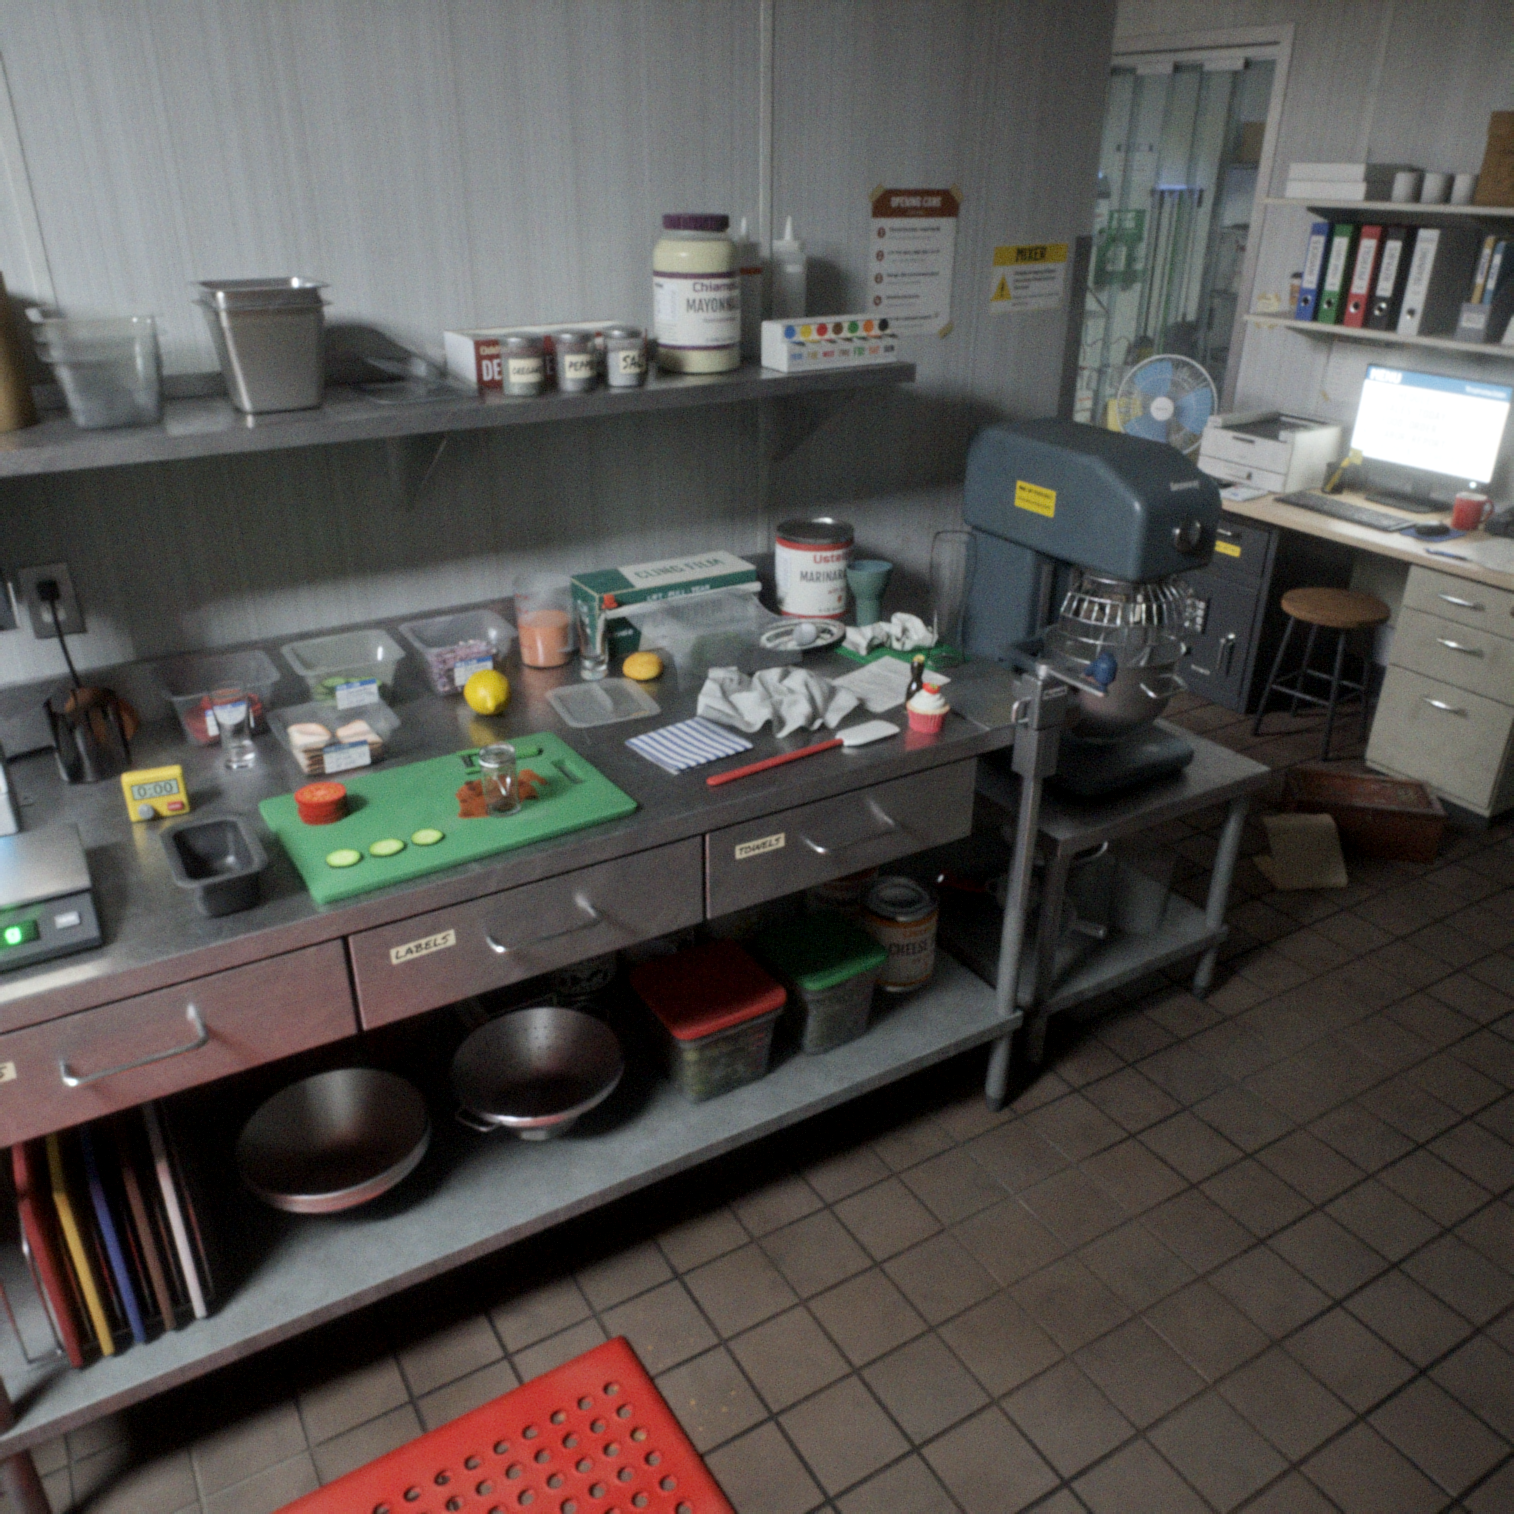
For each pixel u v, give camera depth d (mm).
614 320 2233
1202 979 2881
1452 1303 2154
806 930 2383
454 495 2247
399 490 2187
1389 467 4062
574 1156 2110
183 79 1807
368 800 1807
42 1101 1470
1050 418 2656
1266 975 3004
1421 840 3450
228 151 1869
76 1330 1751
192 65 1806
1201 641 4459
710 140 2243
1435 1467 1886
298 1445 1909
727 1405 1973
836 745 1999
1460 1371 2034
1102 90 2638
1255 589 4224
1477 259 3851
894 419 2682
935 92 2438
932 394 2709
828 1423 1946
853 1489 1855
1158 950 2746
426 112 1987
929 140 2471
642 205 2224
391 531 2212
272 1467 1881
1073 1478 1872
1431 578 3559
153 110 1803
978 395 2775
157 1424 1940
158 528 2015
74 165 1779
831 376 2202
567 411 1975
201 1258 1815
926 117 2448
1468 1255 2247
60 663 2016
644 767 1935
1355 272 3896
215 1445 1908
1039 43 2516
